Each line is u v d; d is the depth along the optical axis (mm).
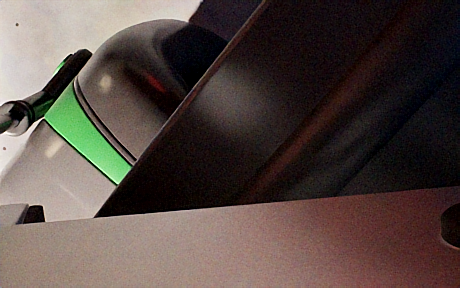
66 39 336
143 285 94
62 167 236
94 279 96
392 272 92
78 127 237
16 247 103
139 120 229
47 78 339
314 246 98
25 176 242
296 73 124
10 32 338
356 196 107
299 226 102
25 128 257
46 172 238
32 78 339
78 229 106
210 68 128
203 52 294
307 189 127
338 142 123
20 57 339
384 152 124
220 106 129
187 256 99
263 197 130
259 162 130
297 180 127
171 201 139
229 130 130
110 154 231
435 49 117
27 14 337
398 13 119
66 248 102
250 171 131
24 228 107
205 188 136
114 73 236
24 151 248
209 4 330
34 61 339
